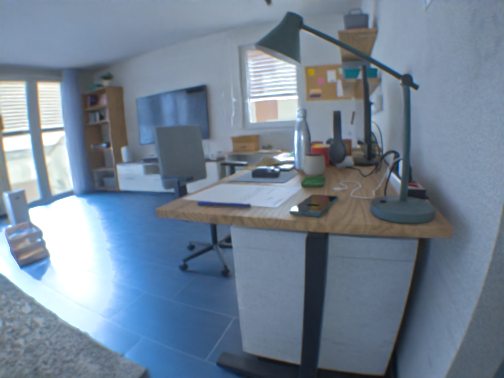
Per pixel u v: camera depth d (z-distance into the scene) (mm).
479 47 328
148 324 1162
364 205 584
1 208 3009
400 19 871
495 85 299
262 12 2789
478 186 380
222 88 3602
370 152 1202
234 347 1018
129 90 4238
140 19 2605
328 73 3024
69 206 3543
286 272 793
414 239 627
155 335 1087
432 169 656
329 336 793
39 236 1829
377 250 670
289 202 651
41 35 2322
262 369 858
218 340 1063
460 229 451
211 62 3561
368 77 1629
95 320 1160
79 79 4209
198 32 3303
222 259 1653
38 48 2647
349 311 745
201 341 1057
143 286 1503
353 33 1595
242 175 1055
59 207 3512
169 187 1704
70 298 1329
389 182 796
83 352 916
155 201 3567
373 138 2362
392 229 457
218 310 1277
